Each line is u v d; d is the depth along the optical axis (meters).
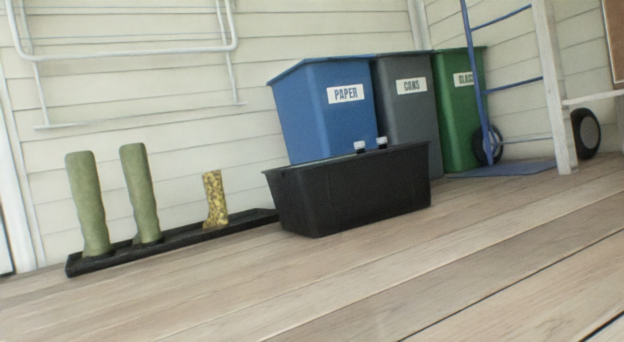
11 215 1.512
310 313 0.629
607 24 1.419
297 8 2.115
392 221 1.179
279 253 1.062
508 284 0.600
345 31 2.246
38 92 1.574
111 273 1.203
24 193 1.535
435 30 2.409
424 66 1.904
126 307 0.840
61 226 1.586
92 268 1.273
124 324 0.739
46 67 1.589
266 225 1.534
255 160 1.967
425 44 2.486
